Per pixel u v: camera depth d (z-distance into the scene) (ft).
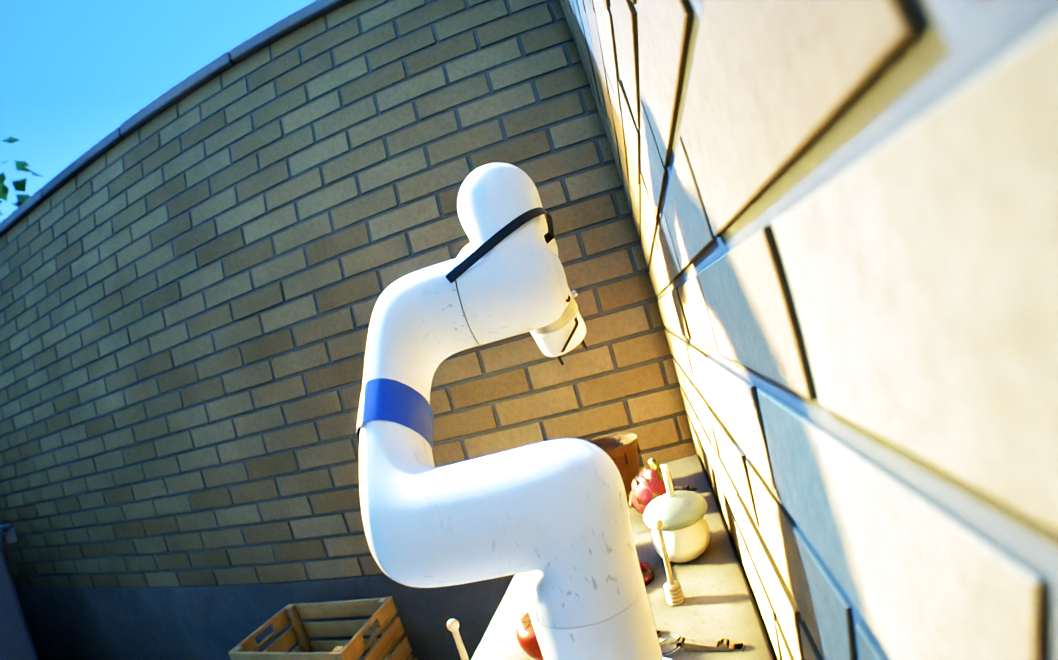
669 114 0.939
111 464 5.743
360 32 4.762
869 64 0.237
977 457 0.231
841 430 0.490
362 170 4.790
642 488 2.736
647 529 2.669
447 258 4.629
